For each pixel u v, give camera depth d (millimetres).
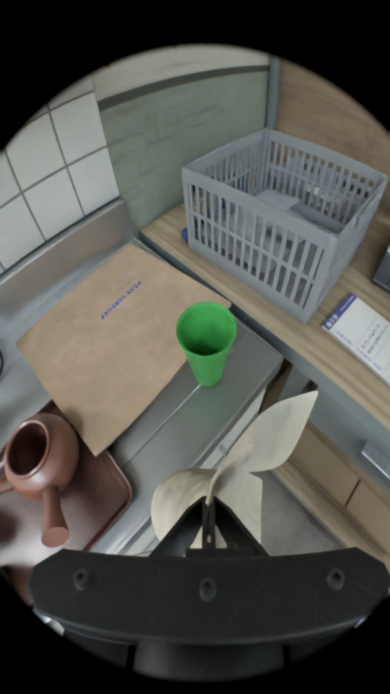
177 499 195
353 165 458
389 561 733
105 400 381
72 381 394
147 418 377
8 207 384
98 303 497
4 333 479
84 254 532
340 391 386
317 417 485
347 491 805
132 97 437
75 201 474
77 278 549
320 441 897
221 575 65
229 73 547
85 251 530
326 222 581
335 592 57
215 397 388
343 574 59
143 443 359
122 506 313
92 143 434
